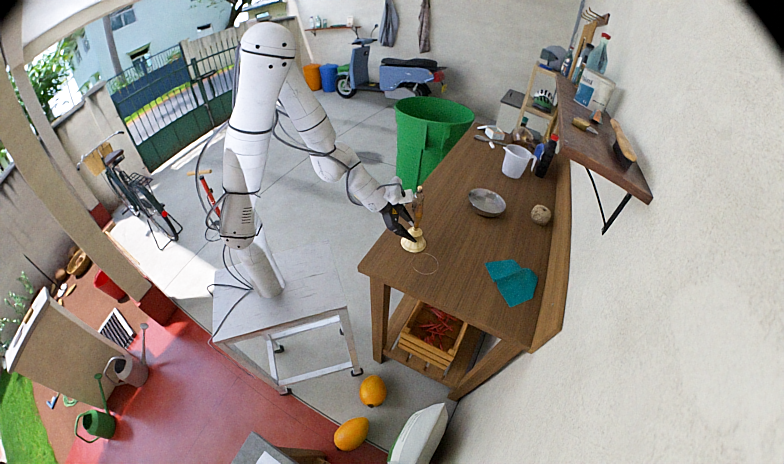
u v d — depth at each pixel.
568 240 0.719
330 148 0.518
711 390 0.123
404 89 3.119
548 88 2.601
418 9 2.437
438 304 0.753
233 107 0.384
